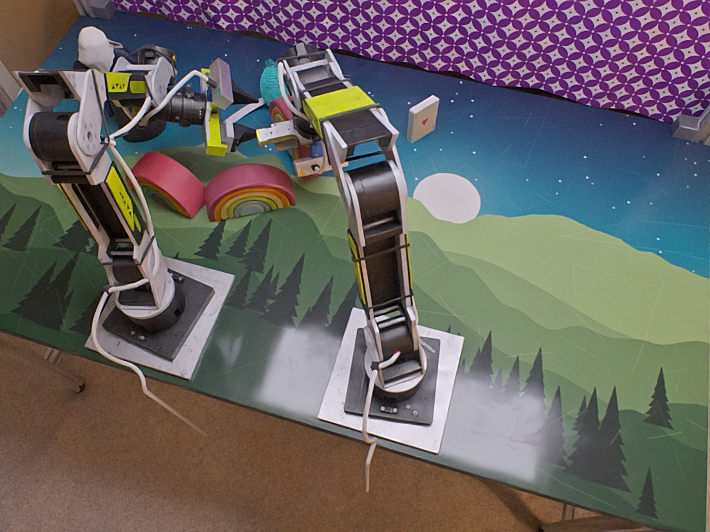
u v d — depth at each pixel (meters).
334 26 1.225
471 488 1.555
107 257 0.821
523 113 1.186
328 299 0.990
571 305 0.981
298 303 0.987
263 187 1.012
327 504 1.538
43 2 2.020
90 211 0.778
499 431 0.882
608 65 1.097
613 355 0.938
